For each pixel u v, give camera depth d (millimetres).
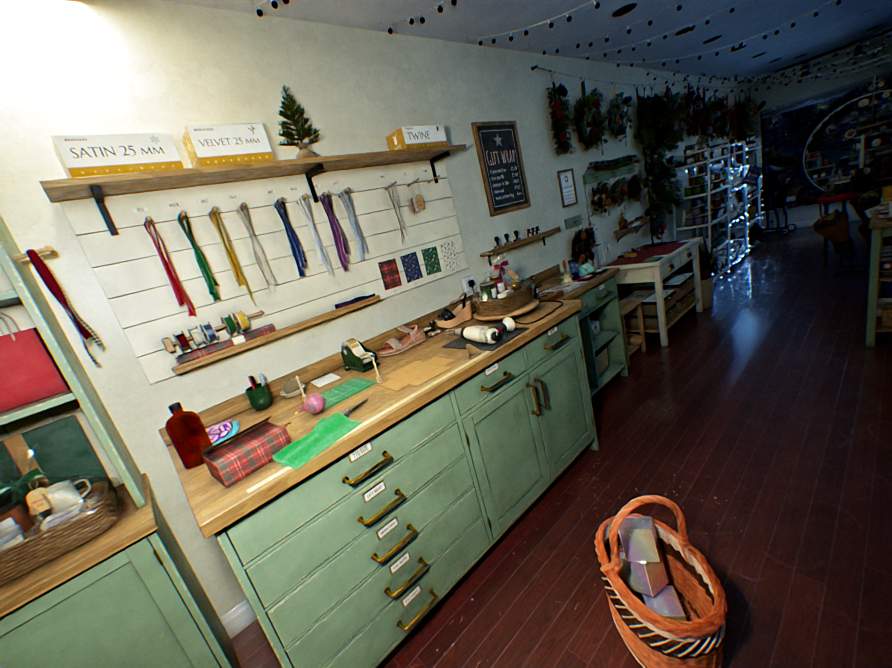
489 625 1433
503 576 1612
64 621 1012
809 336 2875
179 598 1171
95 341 1229
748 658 1150
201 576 1579
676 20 2889
